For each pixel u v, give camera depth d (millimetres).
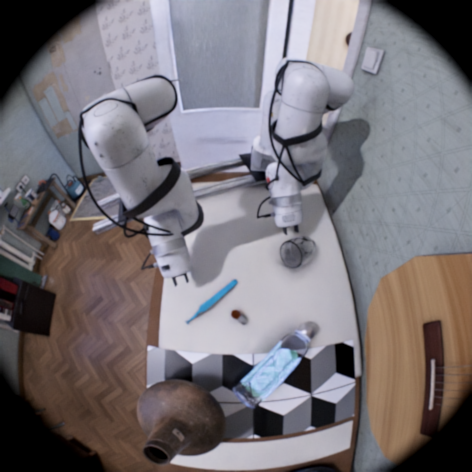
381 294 220
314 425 234
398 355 150
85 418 501
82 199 1636
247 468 167
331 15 444
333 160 562
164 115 236
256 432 233
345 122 439
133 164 179
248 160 629
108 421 558
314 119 223
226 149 1566
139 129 160
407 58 120
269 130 259
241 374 315
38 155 975
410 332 143
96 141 130
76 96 831
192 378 303
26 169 850
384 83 223
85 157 1515
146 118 214
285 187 369
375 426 119
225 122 1306
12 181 687
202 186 557
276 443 213
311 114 214
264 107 421
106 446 399
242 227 514
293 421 246
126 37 545
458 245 137
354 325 368
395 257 297
